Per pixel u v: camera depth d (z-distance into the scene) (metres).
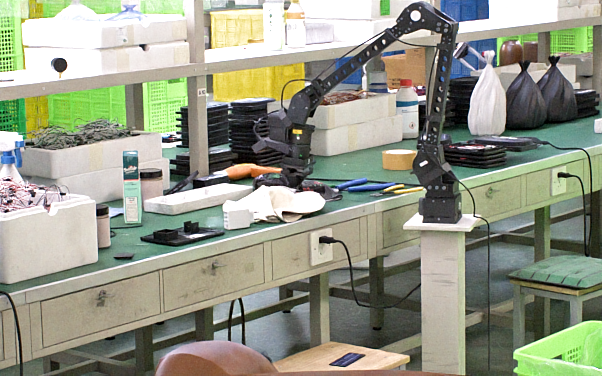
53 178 3.946
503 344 5.314
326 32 4.925
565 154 4.753
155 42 4.157
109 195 4.095
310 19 5.072
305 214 3.816
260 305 5.947
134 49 4.090
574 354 4.032
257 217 3.741
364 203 3.984
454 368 3.958
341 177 4.412
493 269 6.482
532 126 5.342
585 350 4.072
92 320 3.234
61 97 7.488
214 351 1.721
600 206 6.228
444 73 3.872
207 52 4.664
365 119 4.973
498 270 6.461
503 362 5.095
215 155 4.529
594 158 4.912
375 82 5.249
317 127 4.822
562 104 5.491
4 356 3.054
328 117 4.799
